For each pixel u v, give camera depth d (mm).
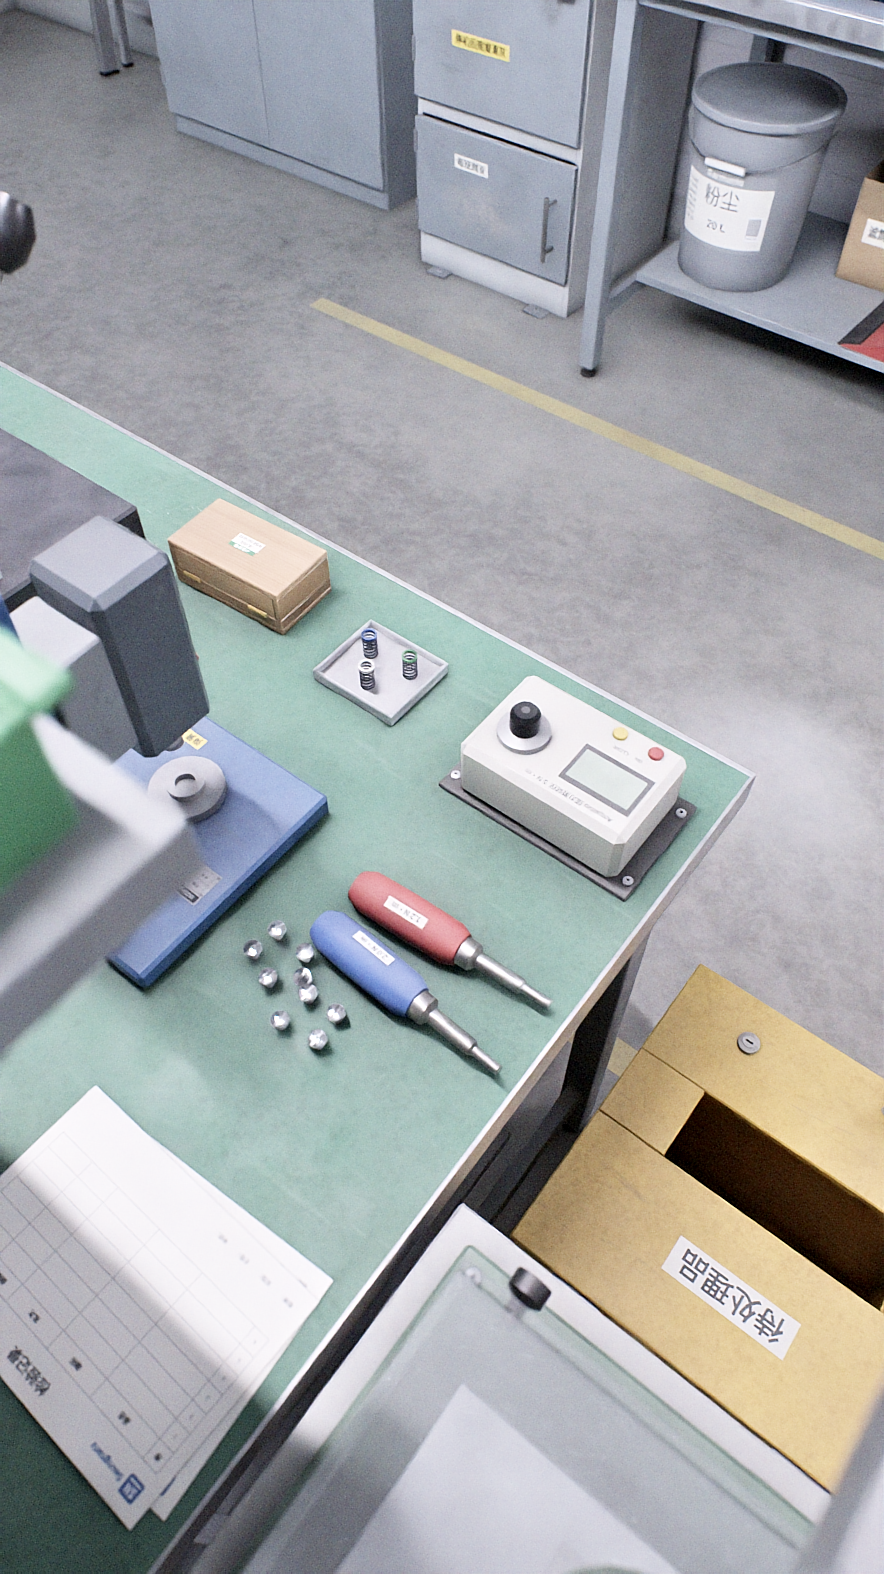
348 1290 646
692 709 1965
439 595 2144
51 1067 730
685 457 2406
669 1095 1042
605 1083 1545
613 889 808
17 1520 578
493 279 2809
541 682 854
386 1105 714
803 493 2331
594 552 2219
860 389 2560
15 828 225
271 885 815
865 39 1738
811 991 1630
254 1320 634
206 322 2740
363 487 2346
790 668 2025
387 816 853
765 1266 950
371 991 741
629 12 1978
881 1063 1562
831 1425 877
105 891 233
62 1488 587
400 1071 727
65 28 3905
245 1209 674
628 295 2545
